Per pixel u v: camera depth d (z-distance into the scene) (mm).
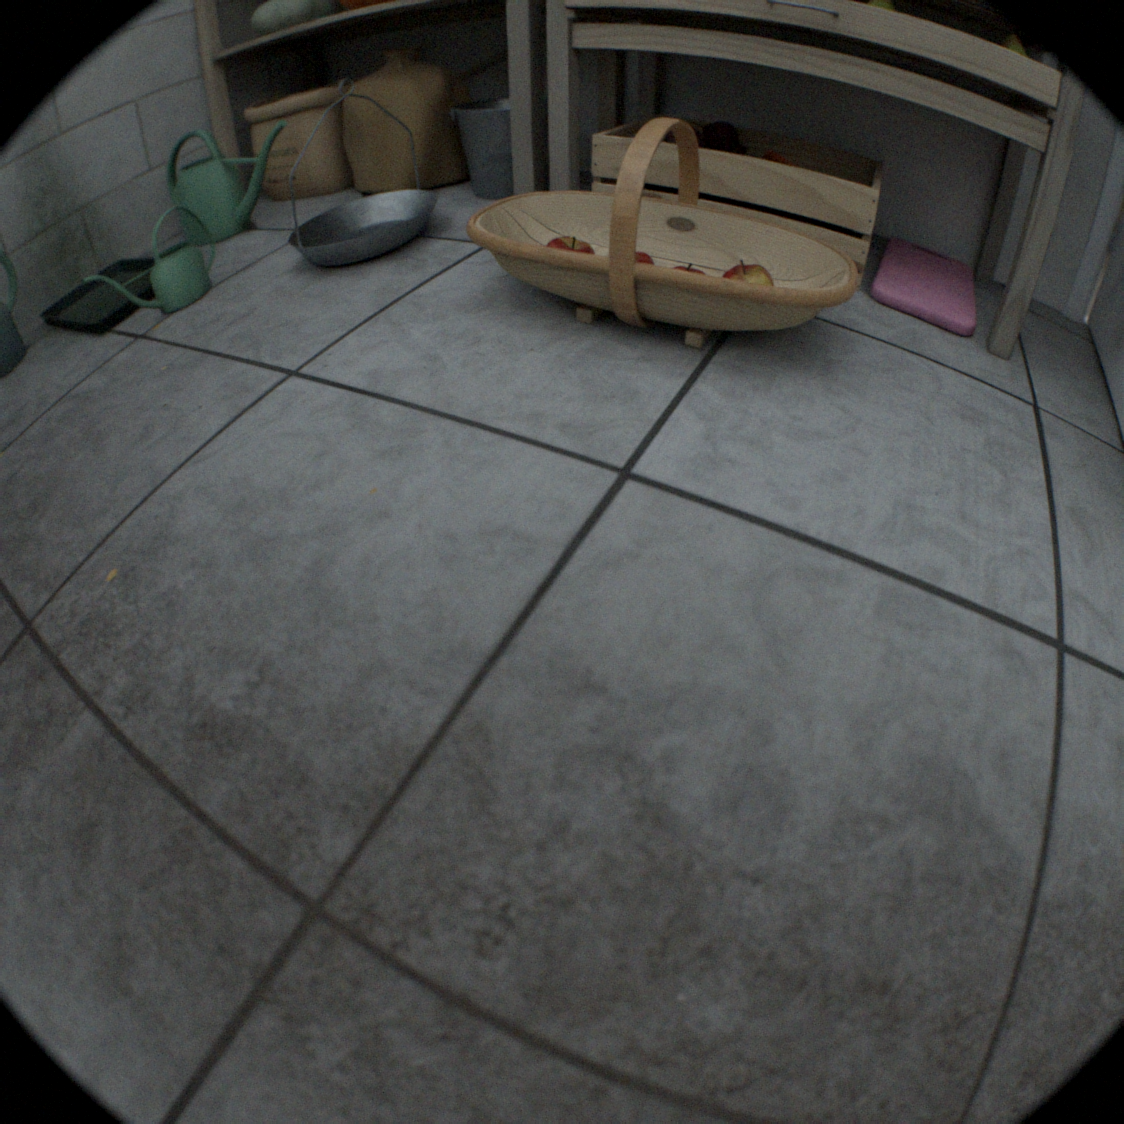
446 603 503
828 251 701
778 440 633
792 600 503
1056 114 468
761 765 412
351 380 714
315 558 534
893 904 339
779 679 456
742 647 475
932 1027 277
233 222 1152
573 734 431
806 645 475
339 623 490
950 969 300
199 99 1084
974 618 487
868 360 753
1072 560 528
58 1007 257
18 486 629
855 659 465
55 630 475
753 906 346
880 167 893
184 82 1008
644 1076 278
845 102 928
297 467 614
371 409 673
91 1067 233
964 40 457
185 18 864
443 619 493
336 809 388
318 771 409
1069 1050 234
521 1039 295
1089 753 391
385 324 804
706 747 423
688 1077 276
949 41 471
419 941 334
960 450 637
